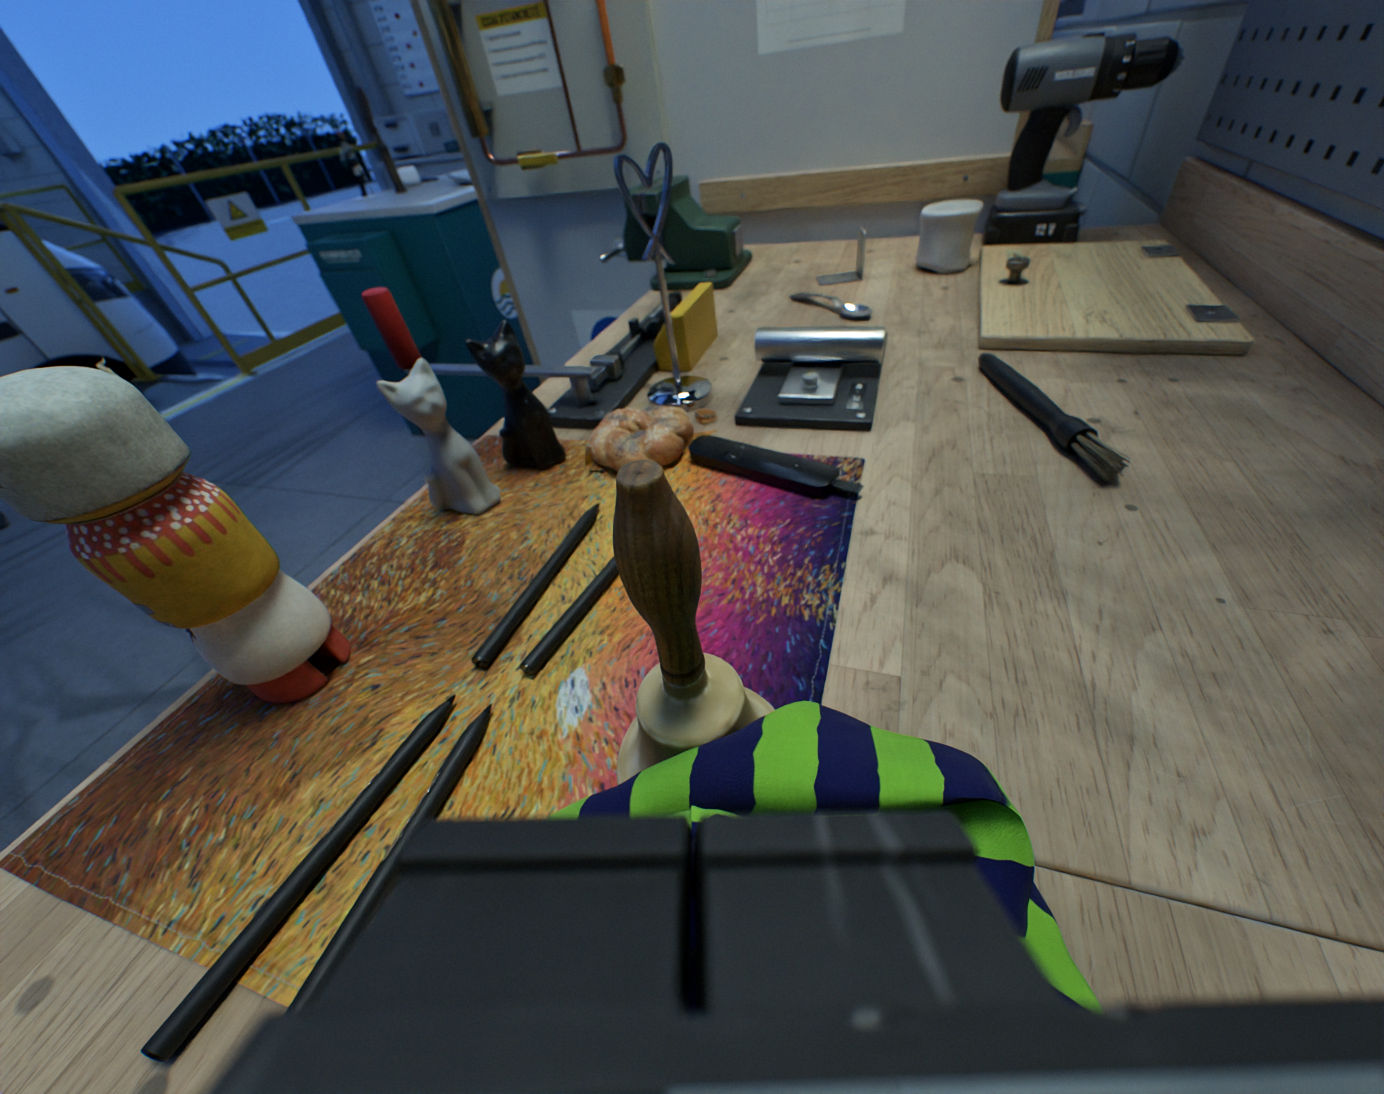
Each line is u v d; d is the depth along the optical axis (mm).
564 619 312
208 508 243
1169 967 178
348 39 3896
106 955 216
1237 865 197
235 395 3287
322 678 304
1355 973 172
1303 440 378
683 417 458
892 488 389
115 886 235
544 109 928
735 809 185
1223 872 196
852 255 851
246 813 254
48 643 1747
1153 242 689
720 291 786
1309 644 260
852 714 259
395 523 424
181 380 3625
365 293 503
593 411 509
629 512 142
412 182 2309
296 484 2362
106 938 221
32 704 1554
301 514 2171
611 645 306
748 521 377
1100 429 415
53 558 2128
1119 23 1147
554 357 1280
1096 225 1134
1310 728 231
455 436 391
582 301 1163
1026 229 764
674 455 434
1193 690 249
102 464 206
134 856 244
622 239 856
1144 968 179
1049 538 333
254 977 204
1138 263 638
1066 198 732
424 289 2039
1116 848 205
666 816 52
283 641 280
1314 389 424
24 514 207
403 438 2587
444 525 414
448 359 2231
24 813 1291
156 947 216
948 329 591
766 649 292
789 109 846
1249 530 320
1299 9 544
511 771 255
